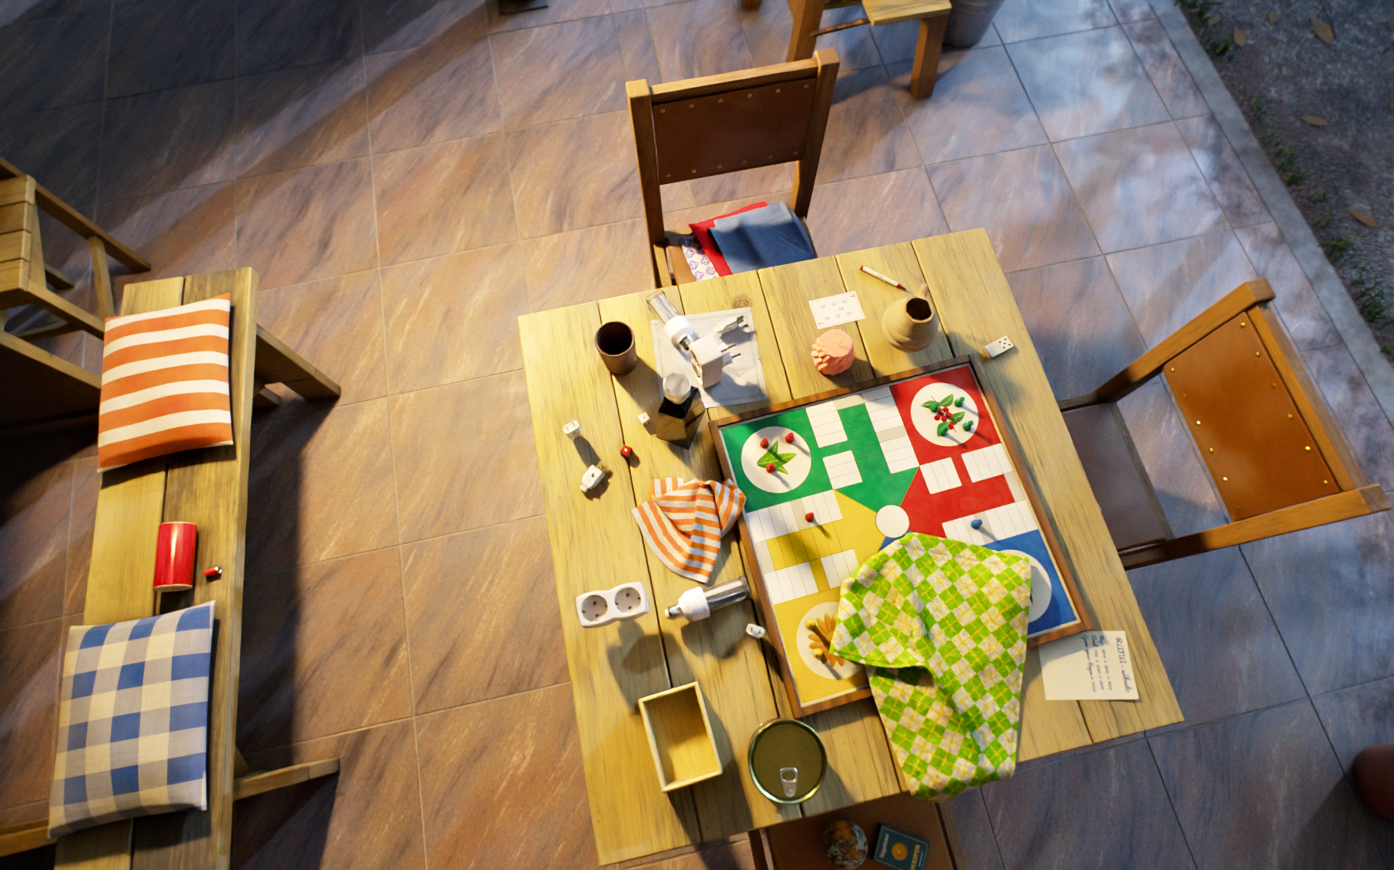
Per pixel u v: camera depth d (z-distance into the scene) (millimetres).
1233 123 2294
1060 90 2342
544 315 1230
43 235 2178
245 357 1542
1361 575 1814
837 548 1086
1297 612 1785
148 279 2124
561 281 2112
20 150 2286
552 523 1111
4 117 2333
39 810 1654
